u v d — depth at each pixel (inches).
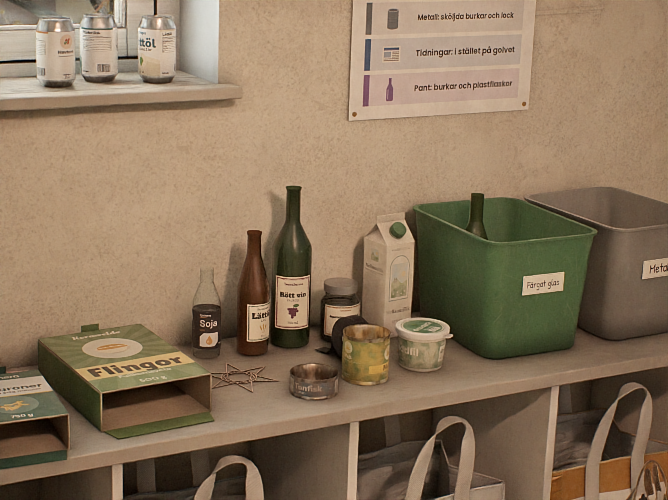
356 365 95.69
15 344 97.14
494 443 107.96
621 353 104.12
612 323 106.18
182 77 101.68
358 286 109.58
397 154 108.21
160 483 105.52
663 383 115.01
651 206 113.02
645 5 116.18
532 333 102.36
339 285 103.38
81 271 98.11
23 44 99.46
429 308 108.05
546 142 114.85
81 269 98.07
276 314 102.12
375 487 110.81
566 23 112.77
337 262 108.09
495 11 108.98
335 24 102.77
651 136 120.11
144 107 97.27
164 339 102.59
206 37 100.42
